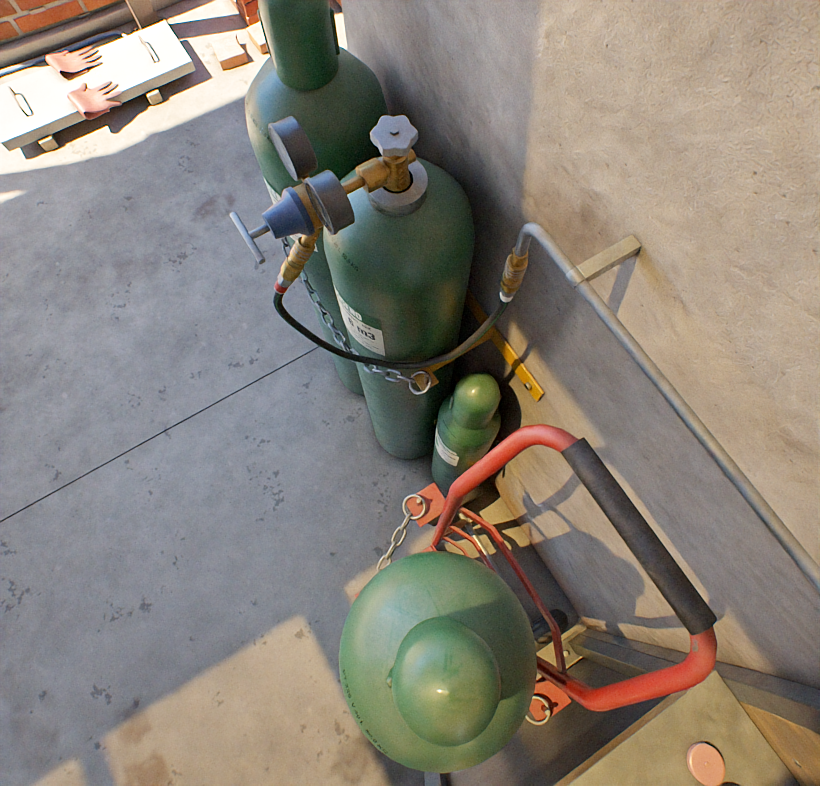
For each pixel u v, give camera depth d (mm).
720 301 537
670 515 855
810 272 437
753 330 519
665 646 1181
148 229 2192
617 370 771
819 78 363
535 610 1746
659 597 1068
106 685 1673
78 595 1755
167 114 2378
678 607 589
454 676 442
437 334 986
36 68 2455
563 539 1451
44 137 2273
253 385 1984
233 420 1941
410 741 574
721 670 931
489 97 706
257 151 921
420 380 1055
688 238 532
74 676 1681
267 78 858
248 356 2020
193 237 2181
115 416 1945
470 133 795
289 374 1998
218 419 1942
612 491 621
